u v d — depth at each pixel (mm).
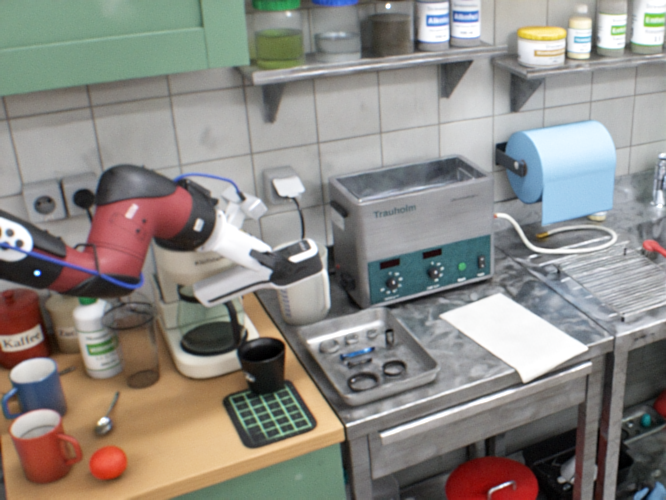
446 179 1991
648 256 2134
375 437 1561
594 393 1866
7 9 1174
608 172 2134
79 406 1468
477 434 1714
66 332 1591
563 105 2234
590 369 1784
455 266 1899
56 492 1271
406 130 1992
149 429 1428
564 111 2243
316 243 1784
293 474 1476
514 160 2079
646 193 2512
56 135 1545
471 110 2075
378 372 1629
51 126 1533
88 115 1566
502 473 2082
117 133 1612
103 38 1267
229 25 1373
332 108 1862
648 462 2625
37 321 1551
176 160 1703
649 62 2112
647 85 2375
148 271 1759
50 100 1514
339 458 1523
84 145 1583
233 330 1535
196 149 1719
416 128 2007
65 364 1580
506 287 1967
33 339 1546
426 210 1799
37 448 1250
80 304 1503
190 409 1487
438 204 1810
